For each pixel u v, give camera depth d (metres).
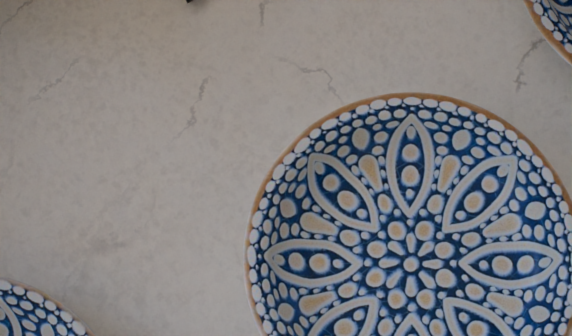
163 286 0.758
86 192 0.772
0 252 0.764
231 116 0.782
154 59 0.791
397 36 0.793
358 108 0.751
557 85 0.785
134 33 0.795
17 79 0.789
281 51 0.792
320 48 0.792
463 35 0.793
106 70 0.790
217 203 0.770
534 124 0.780
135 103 0.785
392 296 0.750
